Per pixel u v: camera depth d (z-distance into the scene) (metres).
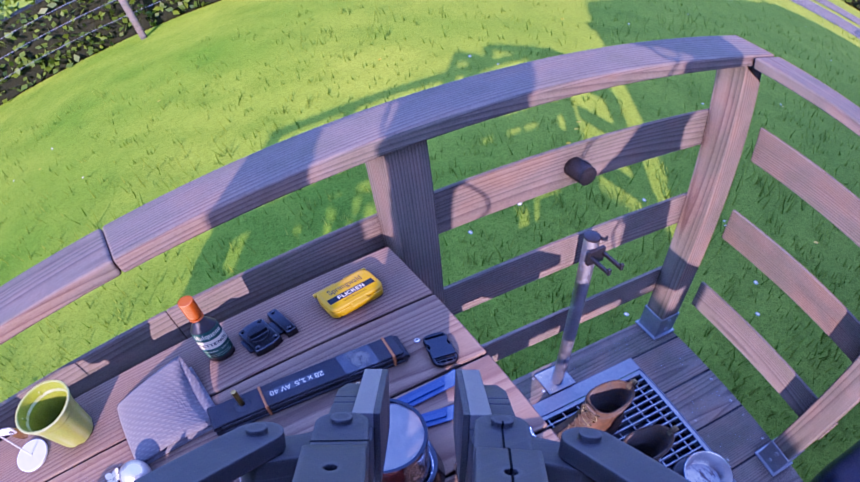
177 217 0.612
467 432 0.124
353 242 0.832
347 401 0.144
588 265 0.957
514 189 0.824
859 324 0.721
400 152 0.625
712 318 1.190
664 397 1.324
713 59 0.524
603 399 1.274
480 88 0.584
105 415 0.775
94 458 0.747
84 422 0.744
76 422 0.726
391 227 0.769
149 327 0.843
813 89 0.447
